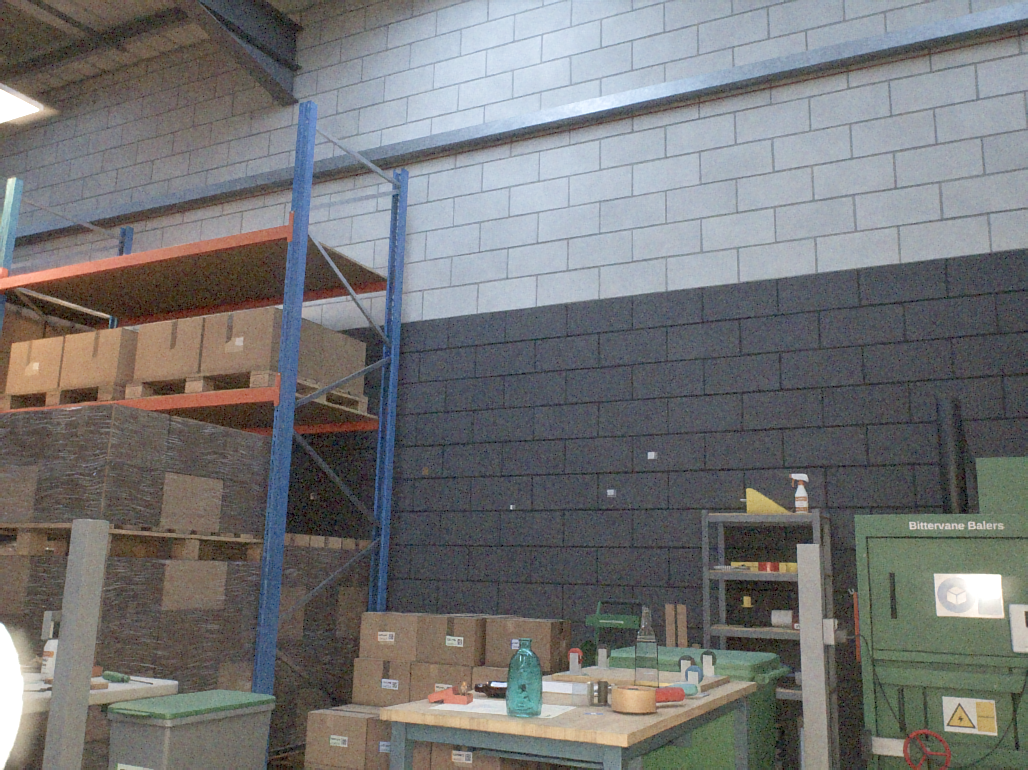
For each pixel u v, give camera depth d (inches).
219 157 306.70
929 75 206.19
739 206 220.43
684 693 89.71
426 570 239.64
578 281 236.16
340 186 279.69
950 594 157.68
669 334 222.05
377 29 285.58
